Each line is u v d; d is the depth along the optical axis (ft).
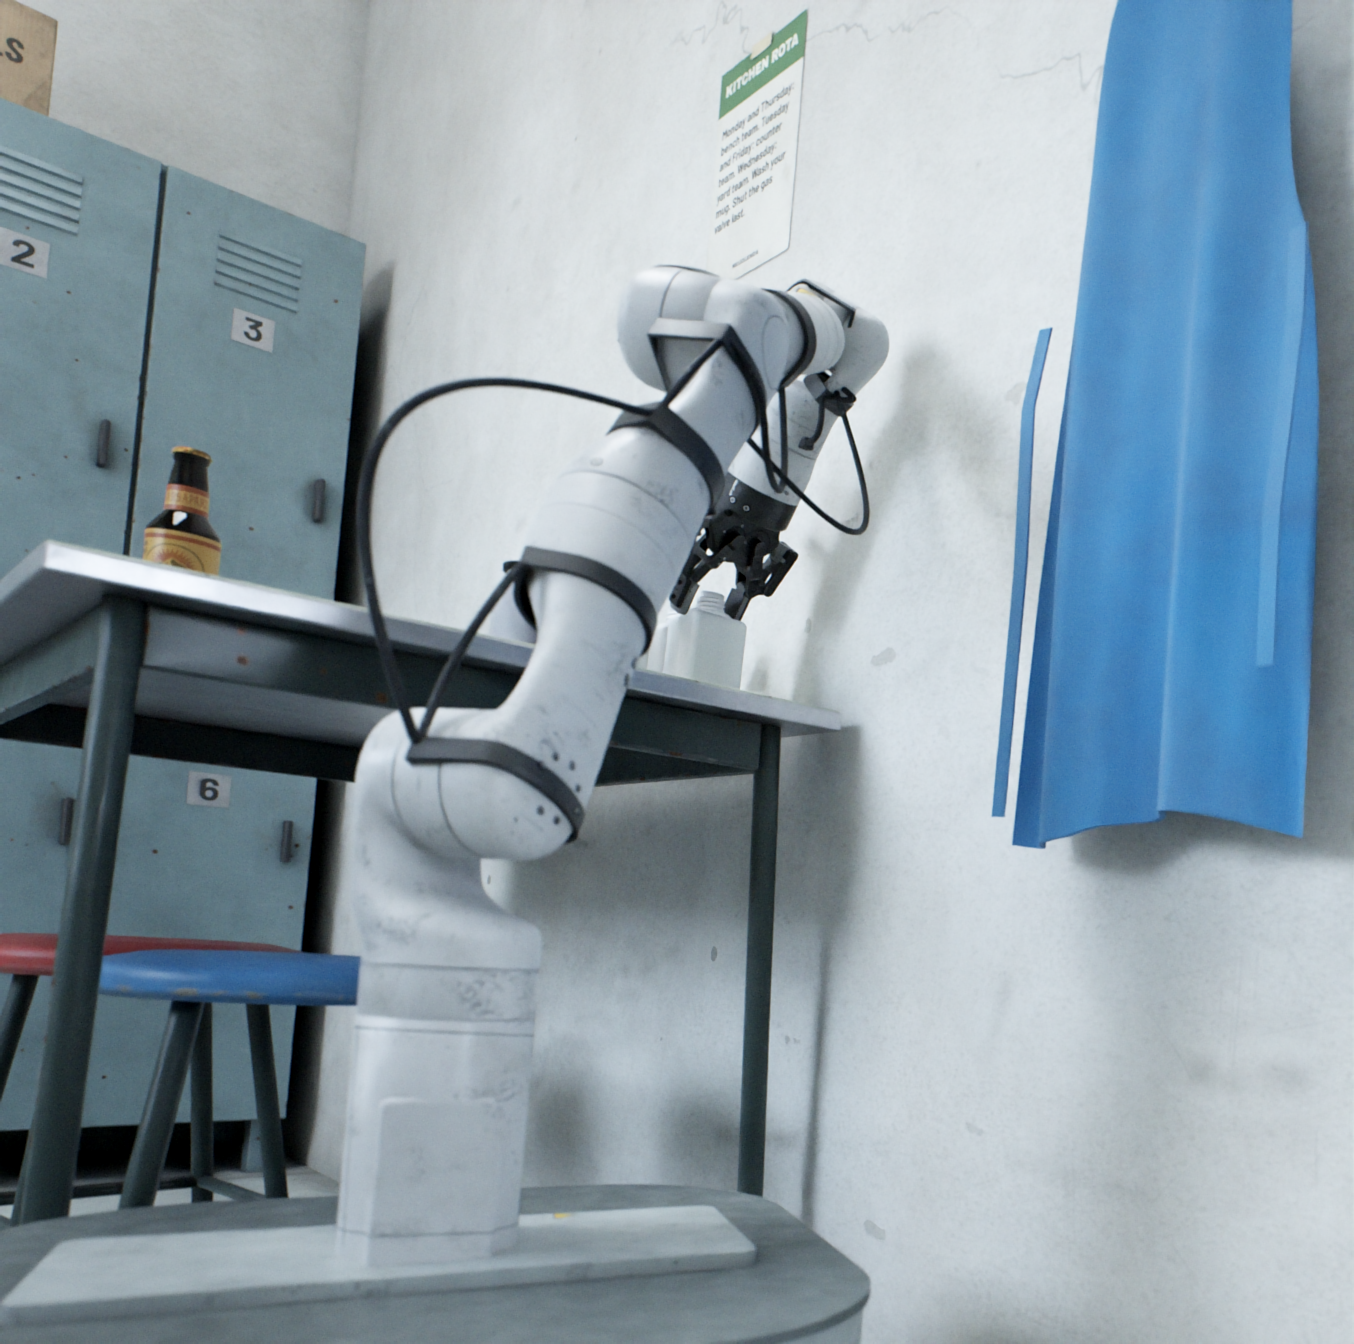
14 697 3.871
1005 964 3.832
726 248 5.287
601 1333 2.173
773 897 4.319
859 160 4.673
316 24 8.835
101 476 7.115
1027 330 3.970
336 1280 2.272
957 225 4.249
